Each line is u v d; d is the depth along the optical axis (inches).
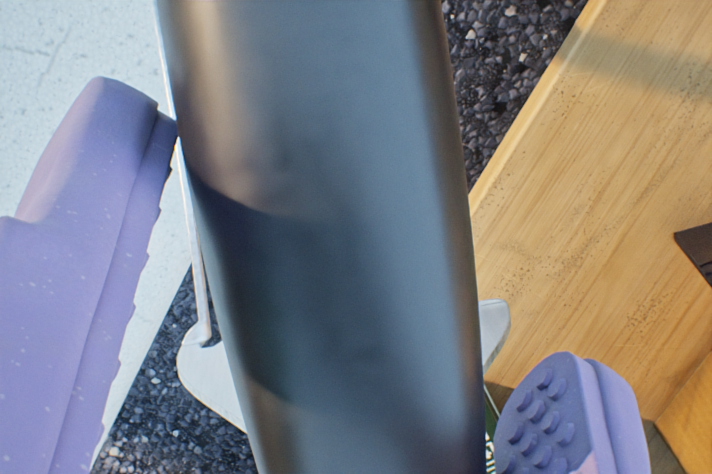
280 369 5.26
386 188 5.01
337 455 5.38
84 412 4.03
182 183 9.92
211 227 5.21
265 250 5.07
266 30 4.81
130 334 14.41
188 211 9.87
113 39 12.54
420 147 5.04
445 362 5.34
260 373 5.33
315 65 4.84
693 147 38.85
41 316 4.20
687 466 42.57
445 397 5.39
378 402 5.29
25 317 4.15
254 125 4.91
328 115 4.89
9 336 4.03
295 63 4.84
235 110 4.92
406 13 4.93
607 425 6.01
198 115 5.03
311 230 5.02
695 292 41.95
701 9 36.37
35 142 12.91
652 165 38.83
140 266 4.77
